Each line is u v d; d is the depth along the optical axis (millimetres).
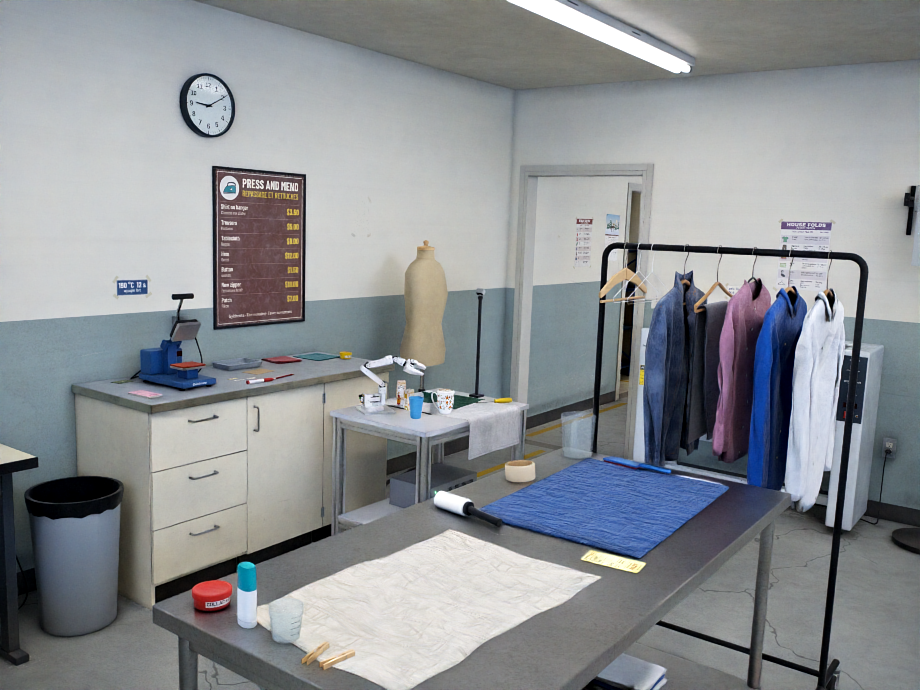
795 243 5228
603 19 3987
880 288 4970
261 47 4384
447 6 3965
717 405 2861
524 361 6563
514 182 6389
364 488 4562
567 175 6125
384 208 5292
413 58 5241
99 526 3298
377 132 5162
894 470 5019
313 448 4213
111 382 3819
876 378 4829
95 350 3829
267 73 4434
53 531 3229
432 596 1787
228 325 4409
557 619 1704
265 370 4259
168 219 4056
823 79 5044
